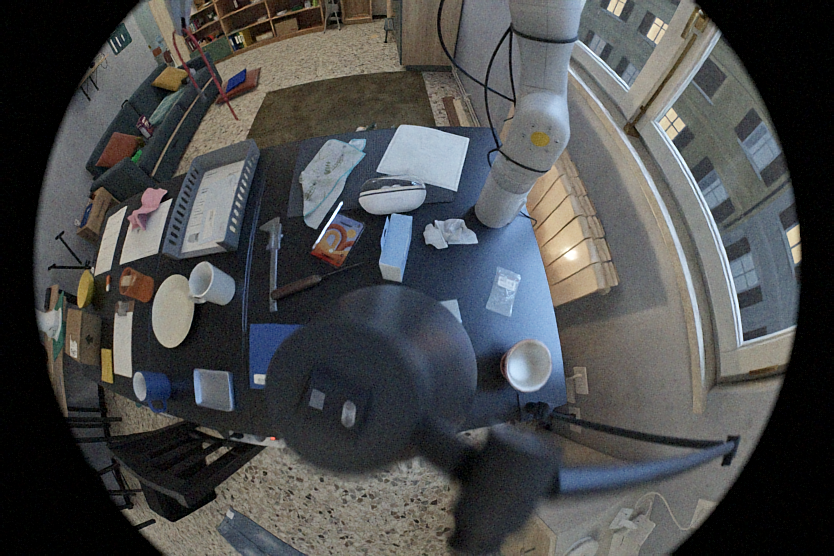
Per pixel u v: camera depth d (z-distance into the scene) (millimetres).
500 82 1220
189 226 552
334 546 781
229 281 484
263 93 1927
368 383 72
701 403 270
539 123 294
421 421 70
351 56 2164
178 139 1507
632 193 552
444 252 558
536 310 522
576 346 888
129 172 999
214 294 433
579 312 873
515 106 344
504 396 459
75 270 743
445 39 1703
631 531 223
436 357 130
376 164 631
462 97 1905
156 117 1252
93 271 472
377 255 549
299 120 1729
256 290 509
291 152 647
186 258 519
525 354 463
